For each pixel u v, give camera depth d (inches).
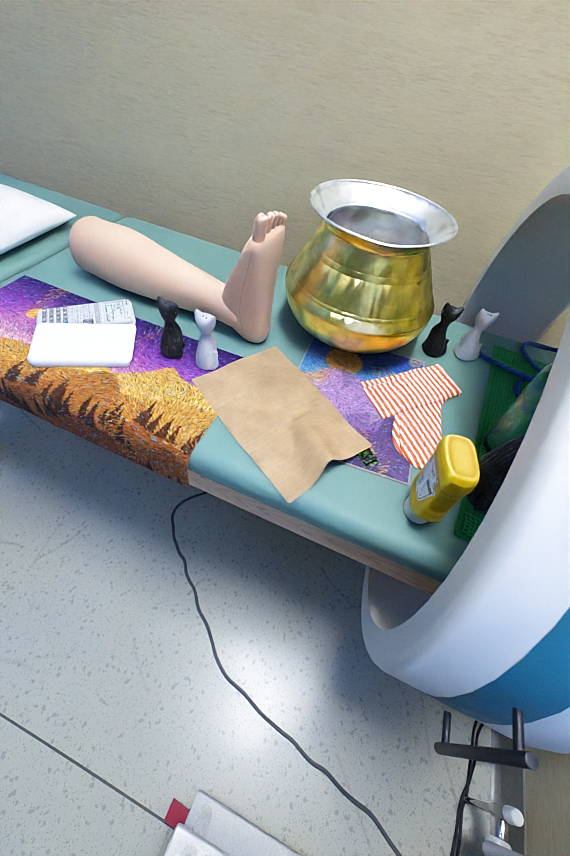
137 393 24.71
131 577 42.77
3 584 40.99
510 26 25.62
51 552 43.58
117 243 28.51
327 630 41.47
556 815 28.39
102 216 40.13
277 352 28.80
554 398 12.47
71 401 24.00
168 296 28.95
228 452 22.59
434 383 27.99
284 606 42.57
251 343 29.31
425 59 28.15
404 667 17.35
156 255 28.50
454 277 37.79
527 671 13.73
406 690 38.75
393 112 30.87
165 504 48.89
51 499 47.64
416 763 35.29
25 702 35.07
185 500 49.21
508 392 28.71
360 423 25.14
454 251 36.14
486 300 35.41
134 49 35.30
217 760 33.90
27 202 34.70
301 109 33.19
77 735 34.01
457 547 20.25
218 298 27.56
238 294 25.69
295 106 33.21
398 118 31.00
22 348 26.21
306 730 35.85
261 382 26.51
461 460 16.95
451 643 14.49
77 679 36.47
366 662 39.93
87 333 26.35
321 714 36.73
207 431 23.42
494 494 18.12
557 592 12.23
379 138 32.39
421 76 28.83
